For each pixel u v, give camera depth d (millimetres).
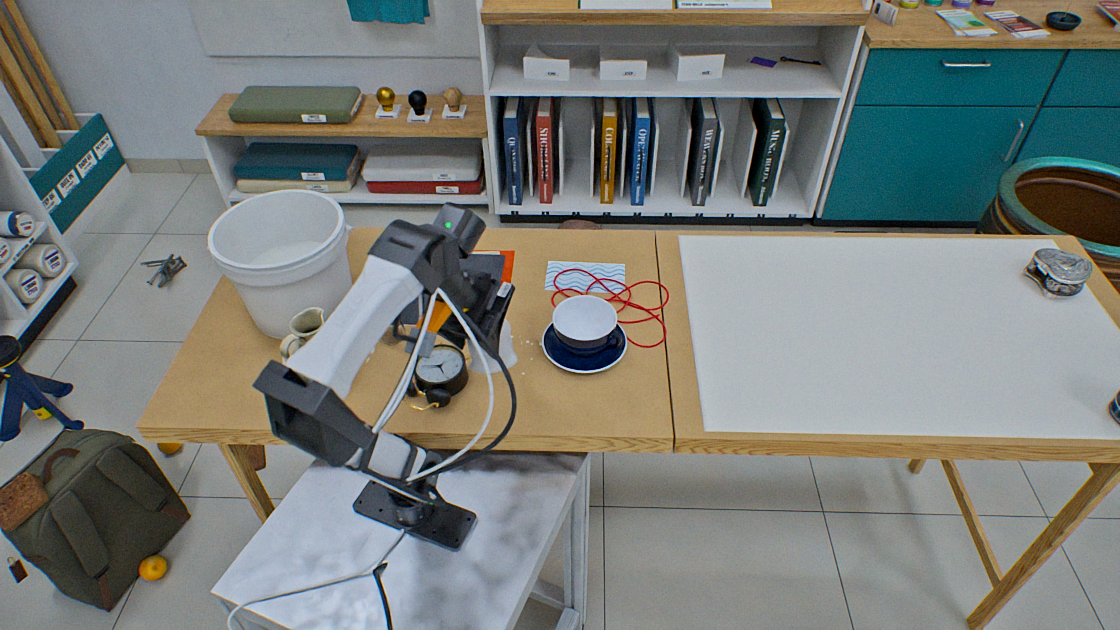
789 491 2025
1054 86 2400
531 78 2562
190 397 1255
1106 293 1424
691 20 2262
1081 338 1335
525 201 2887
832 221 2889
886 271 1478
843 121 2546
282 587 1091
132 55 2873
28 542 1573
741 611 1781
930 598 1800
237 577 1103
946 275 1467
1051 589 1813
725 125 2985
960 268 1483
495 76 2578
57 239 2531
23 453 2145
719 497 2013
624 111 2793
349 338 835
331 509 1186
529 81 2547
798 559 1878
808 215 2813
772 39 2728
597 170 3046
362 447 875
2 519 1539
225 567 1878
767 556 1885
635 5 2279
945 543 1906
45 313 2534
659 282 1483
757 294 1432
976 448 1174
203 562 1889
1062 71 2364
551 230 1590
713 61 2504
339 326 841
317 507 1189
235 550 1912
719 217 2894
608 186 2812
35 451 2150
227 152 2970
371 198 2966
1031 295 1421
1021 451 1176
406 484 1038
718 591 1818
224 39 2799
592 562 1878
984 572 1847
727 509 1986
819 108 2694
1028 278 1458
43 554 1576
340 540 1146
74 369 2387
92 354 2436
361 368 1300
